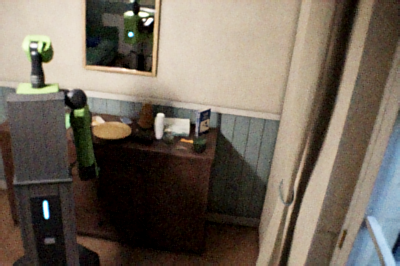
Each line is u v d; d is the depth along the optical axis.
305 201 1.687
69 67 2.735
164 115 2.540
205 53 2.607
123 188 2.610
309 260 1.541
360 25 1.222
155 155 2.480
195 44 2.588
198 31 2.549
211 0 2.458
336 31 1.511
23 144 1.684
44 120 1.666
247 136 2.834
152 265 2.694
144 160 2.503
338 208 1.425
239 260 2.816
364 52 1.180
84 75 2.750
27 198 1.787
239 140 2.847
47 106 1.643
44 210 1.839
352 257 1.345
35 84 1.759
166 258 2.766
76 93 1.843
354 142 1.309
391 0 1.106
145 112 2.664
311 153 1.695
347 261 1.354
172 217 2.683
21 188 1.756
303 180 1.781
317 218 1.457
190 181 2.546
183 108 2.782
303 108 1.483
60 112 1.672
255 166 2.925
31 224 1.854
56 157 1.757
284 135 2.481
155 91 2.753
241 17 2.486
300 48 2.276
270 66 2.603
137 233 2.763
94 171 1.913
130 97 2.770
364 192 1.284
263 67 2.611
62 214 1.880
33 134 1.678
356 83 1.223
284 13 2.450
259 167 2.925
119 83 2.752
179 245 2.773
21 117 1.629
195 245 2.759
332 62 1.523
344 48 1.377
